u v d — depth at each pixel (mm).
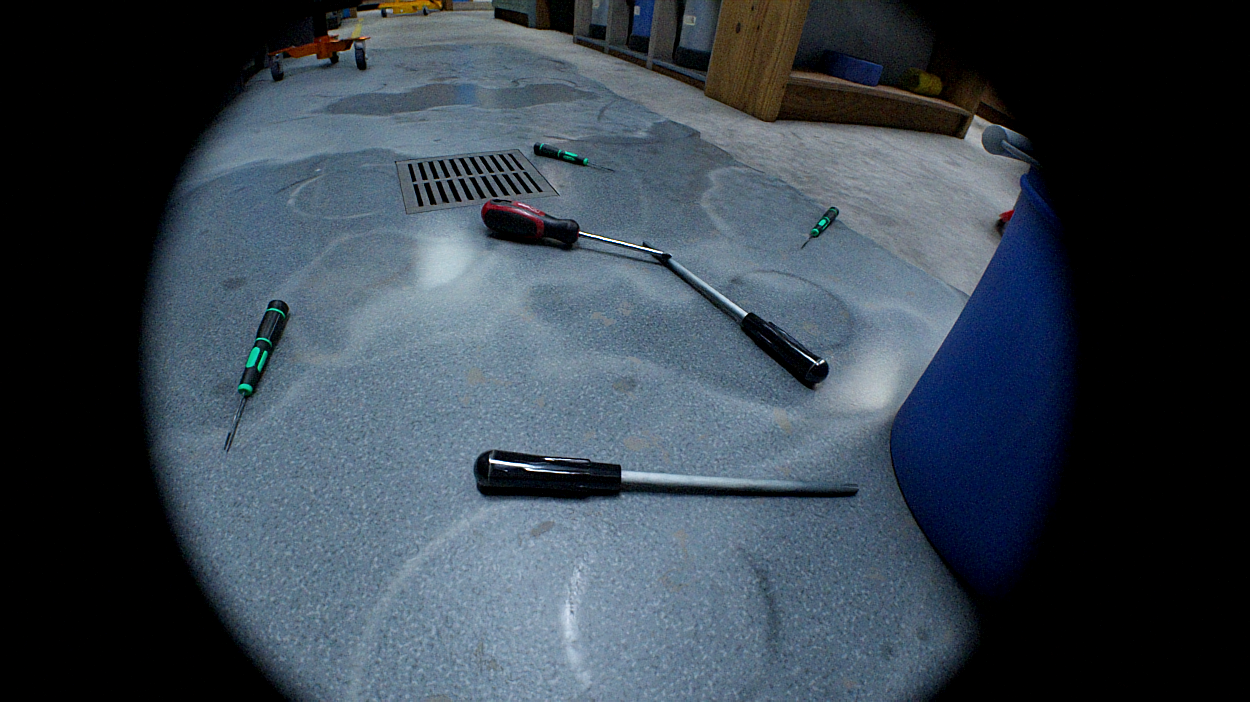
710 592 216
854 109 1162
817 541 241
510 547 223
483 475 233
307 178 544
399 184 549
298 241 423
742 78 1051
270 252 404
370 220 465
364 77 1076
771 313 405
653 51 1420
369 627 185
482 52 1495
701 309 398
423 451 260
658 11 1326
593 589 212
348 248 419
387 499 234
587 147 711
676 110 1004
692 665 189
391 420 274
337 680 165
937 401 243
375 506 230
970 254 589
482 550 220
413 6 3140
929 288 482
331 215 469
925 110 1294
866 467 283
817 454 288
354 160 599
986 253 604
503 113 835
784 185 679
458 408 287
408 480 245
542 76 1176
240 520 211
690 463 273
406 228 457
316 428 262
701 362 344
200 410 258
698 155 740
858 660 192
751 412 310
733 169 704
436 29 2209
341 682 165
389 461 252
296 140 663
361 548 212
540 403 297
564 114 863
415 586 203
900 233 603
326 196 505
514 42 1815
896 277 490
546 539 229
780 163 775
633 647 193
